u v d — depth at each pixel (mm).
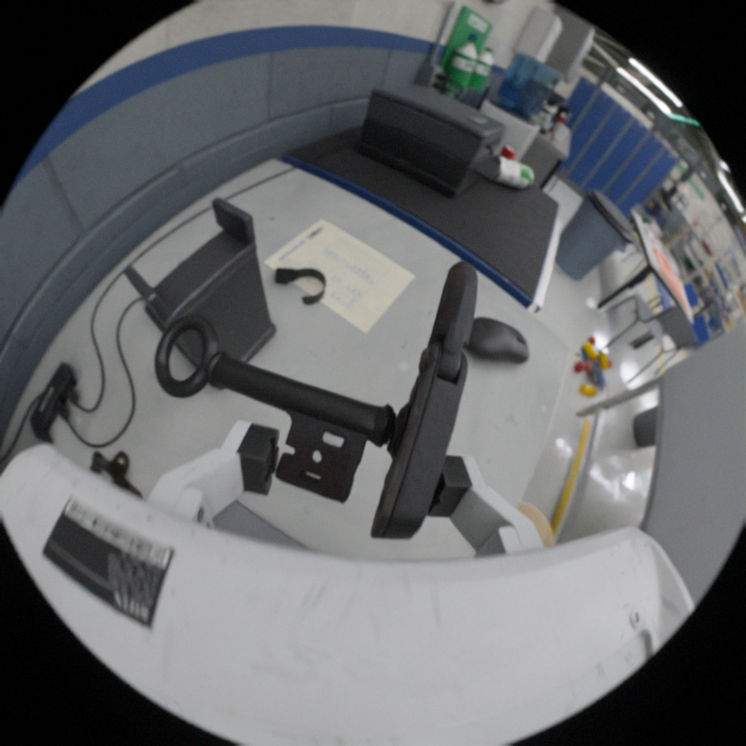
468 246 463
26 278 157
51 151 88
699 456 482
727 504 248
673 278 1392
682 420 650
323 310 356
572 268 1952
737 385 380
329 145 527
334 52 340
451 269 97
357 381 329
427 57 529
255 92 317
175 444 258
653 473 696
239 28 163
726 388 442
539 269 490
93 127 128
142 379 273
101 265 284
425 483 70
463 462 92
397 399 331
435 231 466
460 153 416
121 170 227
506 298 433
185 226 368
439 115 371
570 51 688
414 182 515
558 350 418
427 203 491
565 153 1141
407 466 70
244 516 245
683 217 3546
